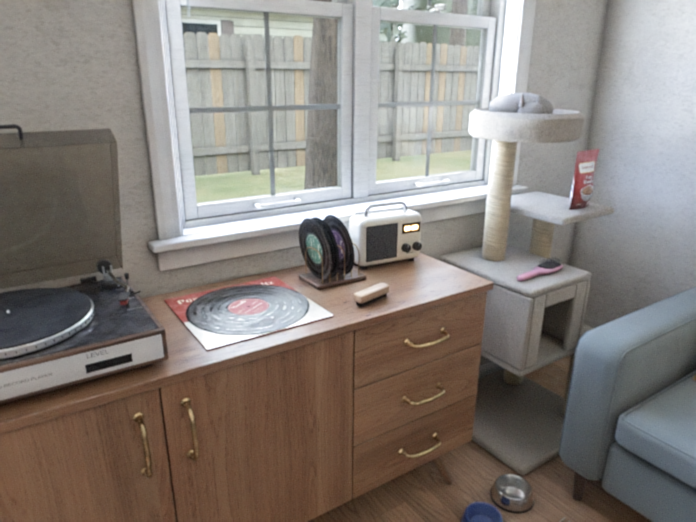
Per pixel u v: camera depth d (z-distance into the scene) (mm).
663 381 1629
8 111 1174
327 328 1239
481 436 1988
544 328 2014
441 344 1490
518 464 1847
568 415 1624
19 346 934
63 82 1216
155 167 1366
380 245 1594
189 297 1392
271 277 1534
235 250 1560
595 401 1532
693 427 1409
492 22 1982
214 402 1130
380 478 1506
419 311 1403
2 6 1116
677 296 1805
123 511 1082
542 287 1695
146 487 1096
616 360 1469
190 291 1441
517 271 1829
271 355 1179
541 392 2267
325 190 1781
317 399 1290
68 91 1227
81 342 989
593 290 2497
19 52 1155
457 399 1603
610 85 2256
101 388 995
